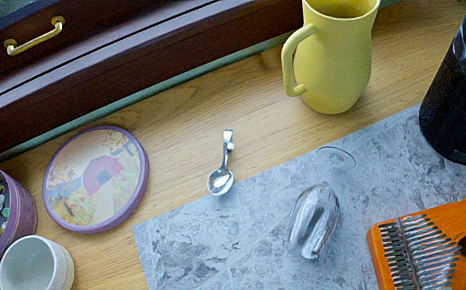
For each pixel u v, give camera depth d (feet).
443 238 1.432
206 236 1.713
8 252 1.622
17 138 2.065
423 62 1.994
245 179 1.822
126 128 2.095
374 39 2.128
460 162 1.649
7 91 1.834
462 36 1.280
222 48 2.113
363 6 1.549
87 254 1.762
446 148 1.626
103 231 1.804
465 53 1.265
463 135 1.484
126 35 1.859
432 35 2.079
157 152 1.983
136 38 1.829
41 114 1.992
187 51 2.033
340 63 1.556
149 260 1.698
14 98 1.781
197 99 2.112
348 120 1.892
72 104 2.027
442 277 1.358
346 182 1.729
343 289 1.498
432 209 1.500
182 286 1.616
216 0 1.884
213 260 1.653
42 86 1.785
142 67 2.006
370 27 1.439
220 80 2.153
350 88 1.677
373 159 1.761
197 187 1.847
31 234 1.824
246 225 1.709
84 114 2.130
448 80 1.424
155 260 1.694
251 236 1.680
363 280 1.501
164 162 1.946
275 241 1.650
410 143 1.767
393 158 1.745
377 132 1.827
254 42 2.166
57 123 2.101
